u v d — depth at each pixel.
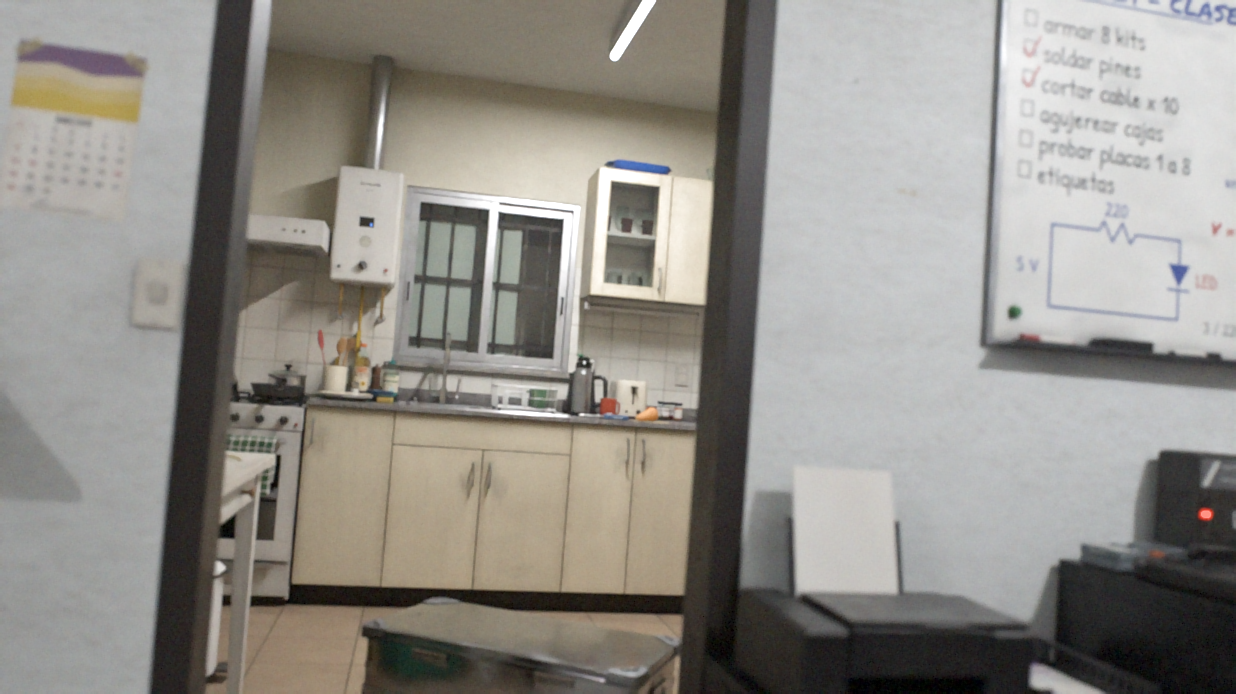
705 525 1.864
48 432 1.578
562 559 4.244
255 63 1.732
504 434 4.191
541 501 4.216
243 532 2.773
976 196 1.978
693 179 4.709
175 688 1.603
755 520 1.845
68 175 1.599
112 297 1.608
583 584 4.243
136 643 1.596
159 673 1.598
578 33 4.093
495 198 4.821
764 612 1.599
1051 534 1.988
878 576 1.771
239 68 1.663
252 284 4.535
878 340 1.916
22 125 1.586
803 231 1.889
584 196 4.912
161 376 1.620
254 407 3.942
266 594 3.928
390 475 4.078
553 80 4.754
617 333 4.918
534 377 4.816
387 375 4.558
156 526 1.610
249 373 4.517
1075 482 2.005
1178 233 2.071
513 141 4.841
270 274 4.555
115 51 1.623
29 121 1.588
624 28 3.857
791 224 1.884
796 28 1.902
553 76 4.692
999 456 1.967
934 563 1.925
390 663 2.484
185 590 1.613
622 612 4.340
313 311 4.592
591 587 4.250
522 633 2.557
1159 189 2.064
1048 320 1.990
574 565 4.237
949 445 1.943
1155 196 2.061
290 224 4.140
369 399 4.347
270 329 4.547
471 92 4.803
